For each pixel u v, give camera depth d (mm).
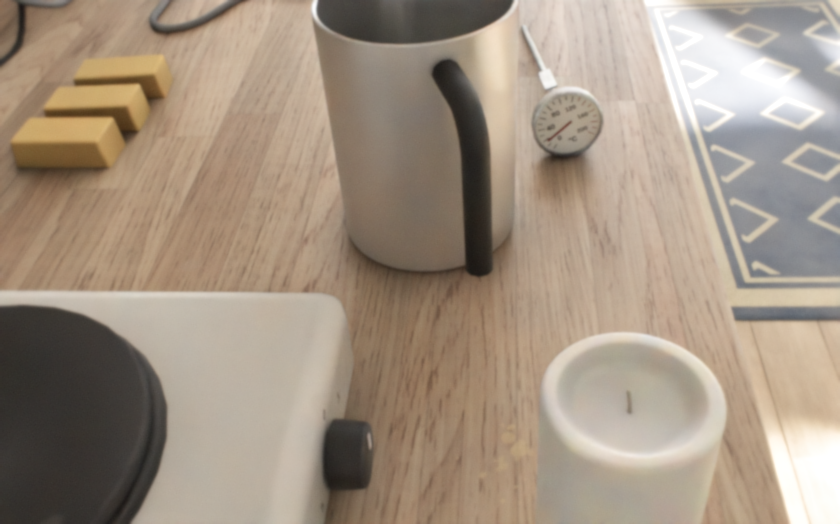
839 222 1891
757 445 387
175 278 503
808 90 2318
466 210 403
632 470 245
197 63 710
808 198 1963
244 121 634
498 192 475
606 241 502
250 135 618
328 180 568
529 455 391
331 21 468
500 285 479
